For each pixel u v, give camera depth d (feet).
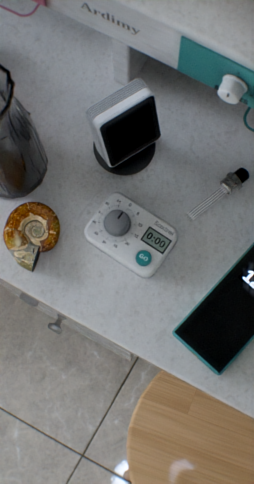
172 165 2.775
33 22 2.919
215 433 3.465
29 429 4.894
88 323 2.636
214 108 2.831
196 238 2.710
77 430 4.895
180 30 2.127
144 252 2.611
